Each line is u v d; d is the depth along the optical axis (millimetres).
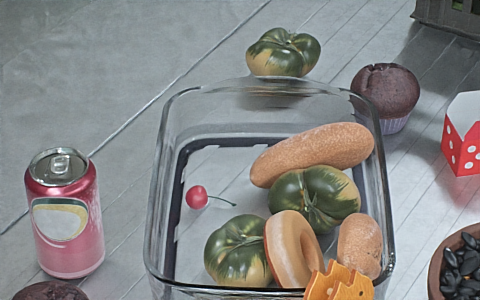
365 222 907
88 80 1268
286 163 1065
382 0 1417
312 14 1388
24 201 1098
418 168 1142
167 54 1310
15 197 1103
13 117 1212
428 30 1358
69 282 1012
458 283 931
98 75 1276
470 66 1291
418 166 1145
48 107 1226
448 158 1147
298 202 1028
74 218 959
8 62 1300
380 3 1411
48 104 1231
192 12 1387
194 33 1347
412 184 1122
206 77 1279
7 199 1101
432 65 1296
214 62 1305
